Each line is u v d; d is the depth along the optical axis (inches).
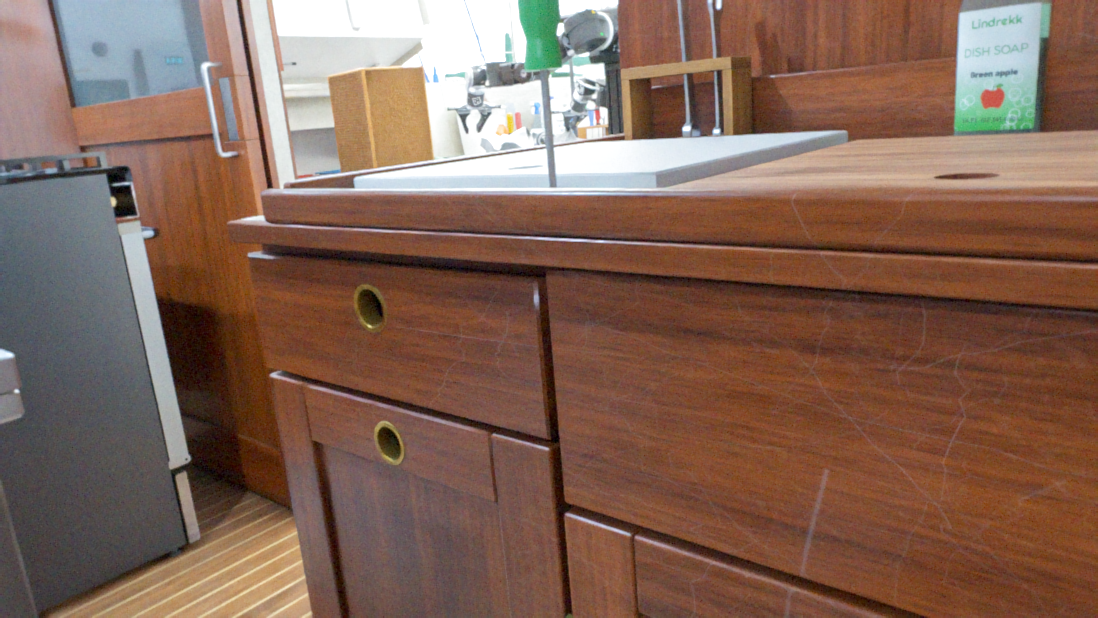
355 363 25.49
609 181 22.96
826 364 15.37
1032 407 13.23
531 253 18.84
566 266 18.25
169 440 73.72
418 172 30.15
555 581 21.86
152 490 72.88
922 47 36.42
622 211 16.88
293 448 29.42
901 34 36.85
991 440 13.77
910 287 13.49
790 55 40.33
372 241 22.62
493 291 20.65
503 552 23.44
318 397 27.43
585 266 17.88
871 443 15.17
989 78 30.09
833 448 15.70
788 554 16.96
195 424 92.09
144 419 71.69
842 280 14.21
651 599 19.72
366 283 24.04
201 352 87.61
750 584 17.69
